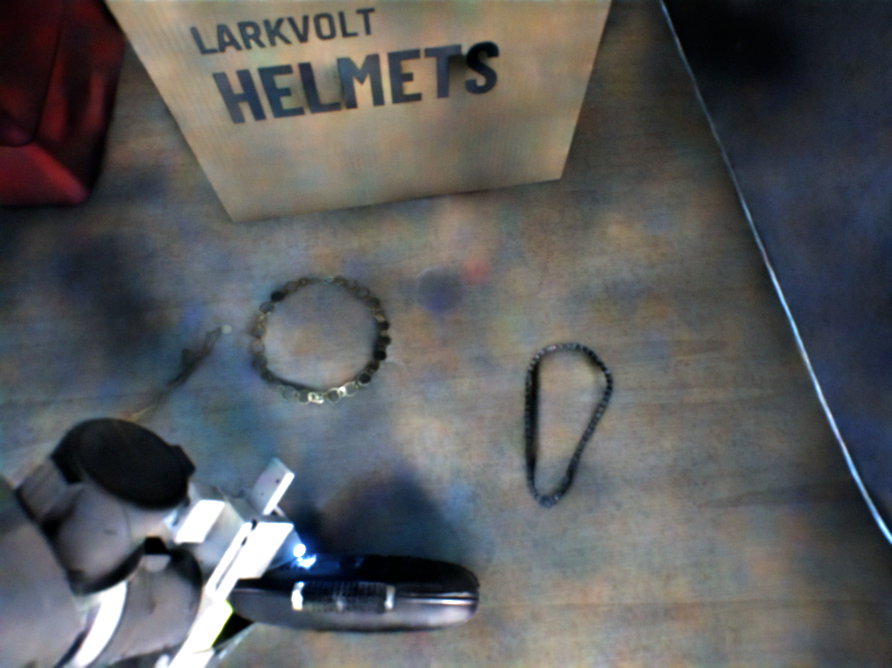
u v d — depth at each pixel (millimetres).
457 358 603
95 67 720
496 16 485
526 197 695
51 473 230
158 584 316
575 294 638
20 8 621
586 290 640
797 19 585
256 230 670
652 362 603
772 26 619
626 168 716
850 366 545
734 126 698
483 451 560
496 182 690
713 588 509
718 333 618
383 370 596
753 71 652
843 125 532
